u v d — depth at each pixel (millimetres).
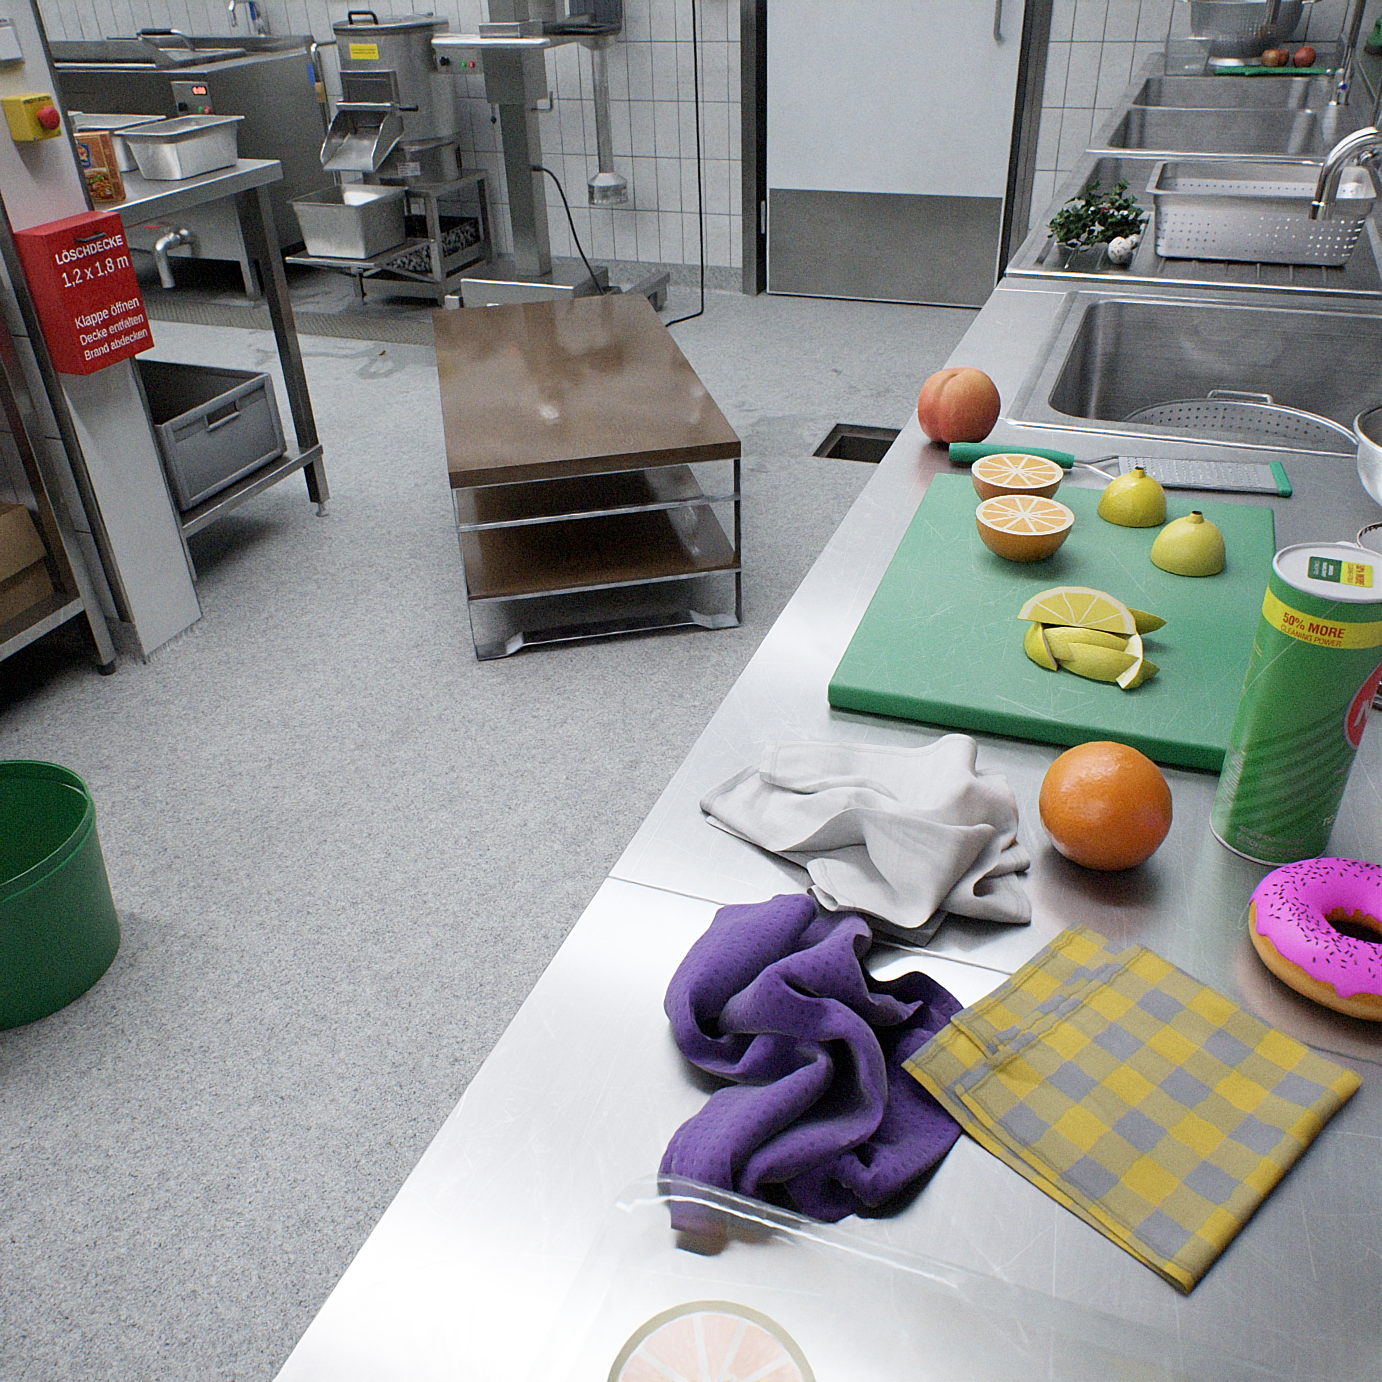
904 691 861
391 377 4375
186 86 4751
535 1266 529
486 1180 565
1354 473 1196
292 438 3899
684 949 685
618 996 657
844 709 881
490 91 4147
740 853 752
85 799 1934
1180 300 1698
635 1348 457
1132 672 848
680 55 4720
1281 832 712
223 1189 1606
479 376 2962
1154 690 852
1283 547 1070
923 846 687
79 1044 1822
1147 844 699
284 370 3169
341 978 1916
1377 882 662
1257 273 1814
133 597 2676
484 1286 522
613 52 4806
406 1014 1849
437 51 4646
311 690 2630
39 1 5633
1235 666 874
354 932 2002
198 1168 1634
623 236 5178
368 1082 1744
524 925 2002
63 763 2433
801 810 771
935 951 677
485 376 2960
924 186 4655
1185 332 1703
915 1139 570
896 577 1005
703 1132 551
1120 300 1715
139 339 2473
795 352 4457
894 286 4887
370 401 4168
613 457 2517
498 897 2061
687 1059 620
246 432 3086
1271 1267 517
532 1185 562
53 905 1795
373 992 1889
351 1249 1527
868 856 729
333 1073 1760
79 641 2789
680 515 2924
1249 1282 512
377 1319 511
